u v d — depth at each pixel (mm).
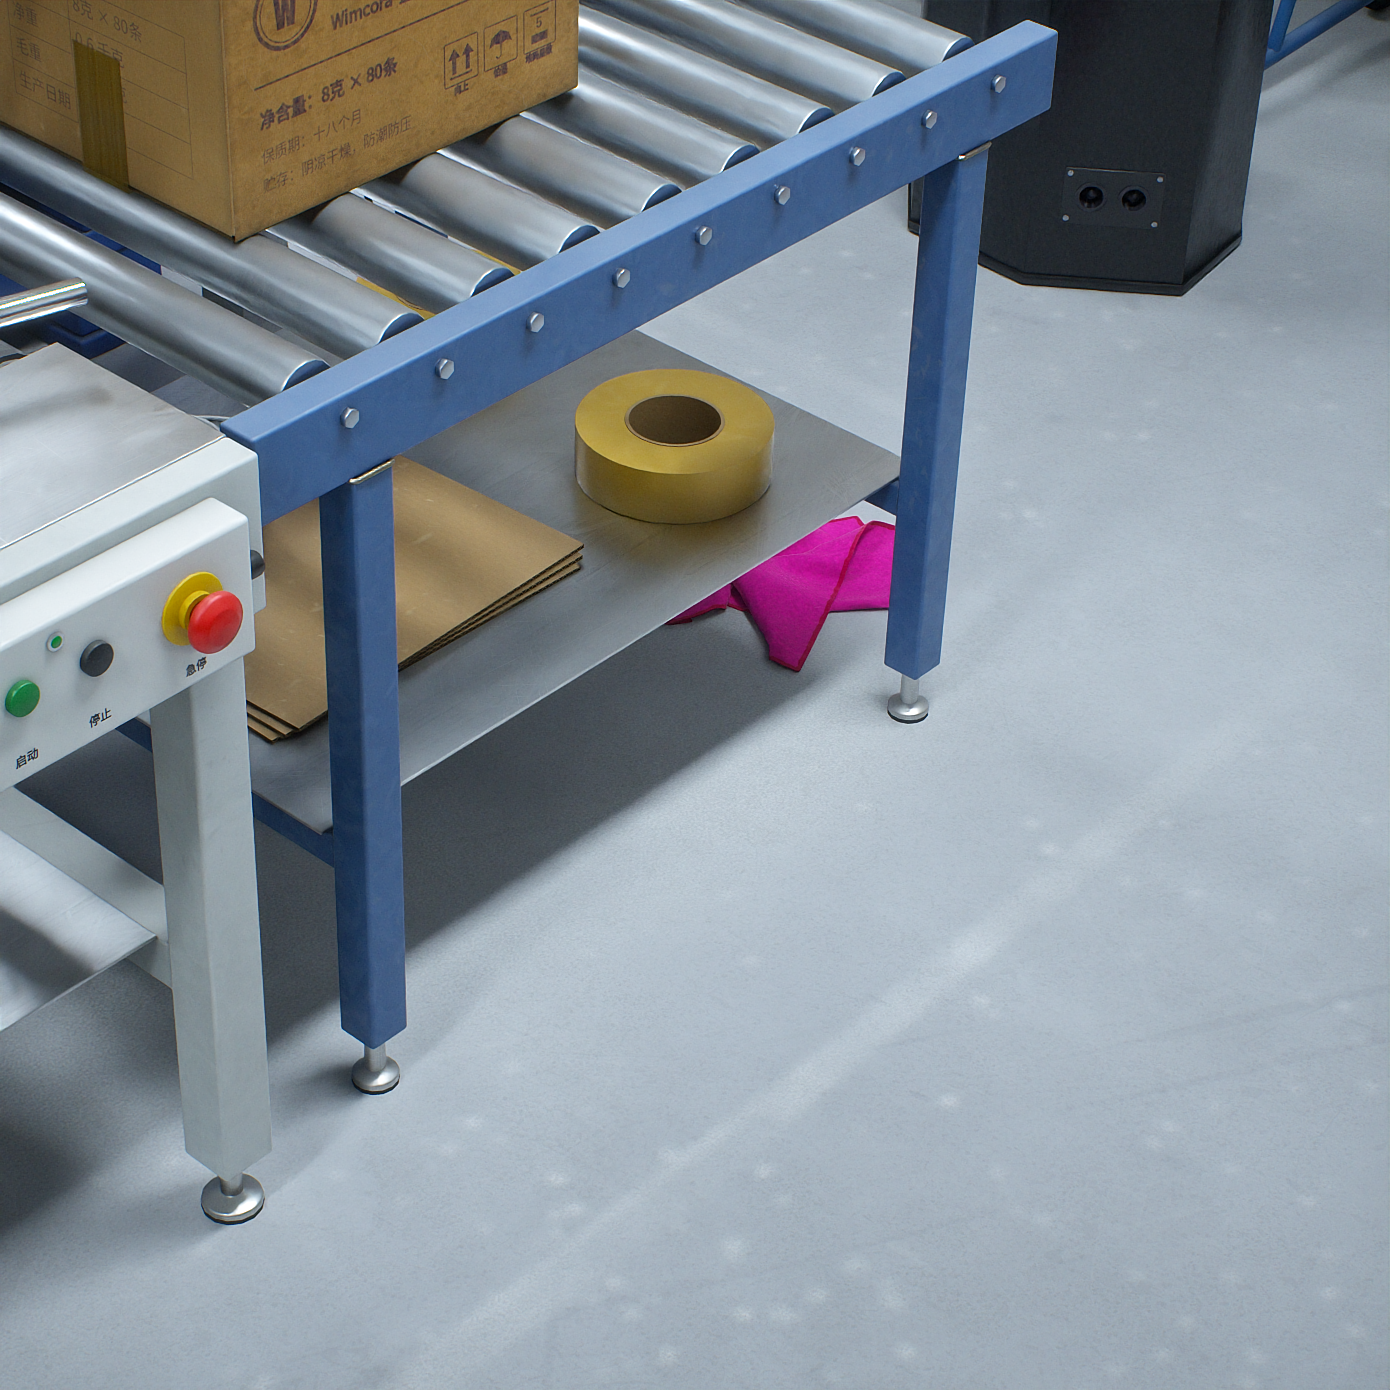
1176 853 2715
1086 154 3381
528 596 2569
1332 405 3301
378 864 2320
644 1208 2366
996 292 3463
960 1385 2241
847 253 3520
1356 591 3034
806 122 2406
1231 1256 2348
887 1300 2302
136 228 2266
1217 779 2797
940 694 2882
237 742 2104
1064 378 3325
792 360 3336
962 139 2509
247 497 2023
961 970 2587
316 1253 2320
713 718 2843
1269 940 2630
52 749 1931
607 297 2249
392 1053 2488
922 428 2672
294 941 2588
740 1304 2294
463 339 2149
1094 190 3409
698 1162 2406
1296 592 3029
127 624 1935
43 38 2257
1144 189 3396
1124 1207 2383
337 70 2219
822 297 3442
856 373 3319
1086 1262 2338
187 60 2159
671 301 2308
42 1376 2220
